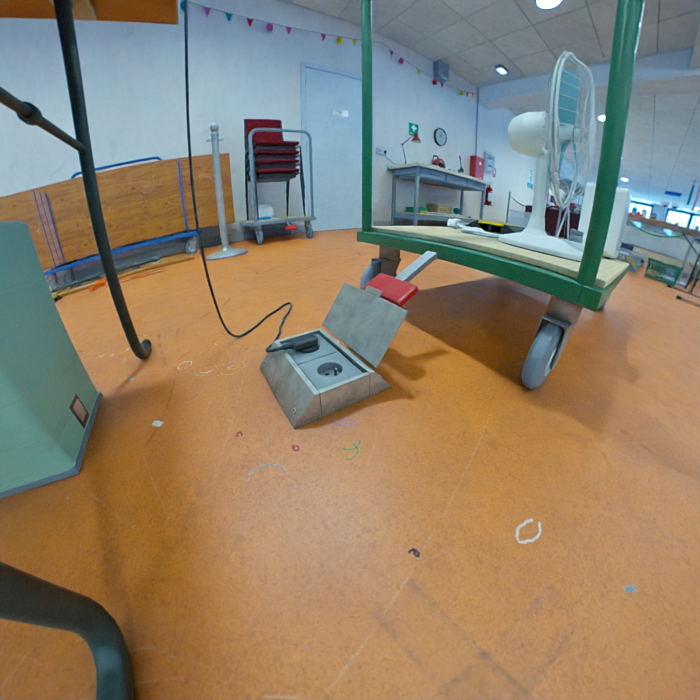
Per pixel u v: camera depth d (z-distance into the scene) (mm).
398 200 3443
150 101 1407
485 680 96
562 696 75
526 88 2500
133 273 1488
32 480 185
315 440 324
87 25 796
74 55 159
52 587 72
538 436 308
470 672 103
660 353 495
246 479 267
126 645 93
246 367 468
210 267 1355
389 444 317
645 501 185
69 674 69
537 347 342
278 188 2539
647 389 366
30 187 1128
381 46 2128
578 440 290
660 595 104
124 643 93
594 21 1087
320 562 192
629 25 99
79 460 239
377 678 107
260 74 1778
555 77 231
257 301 786
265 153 1790
